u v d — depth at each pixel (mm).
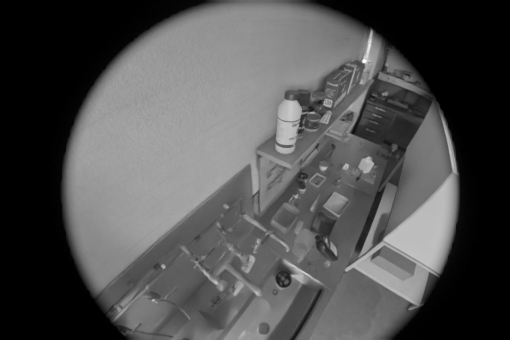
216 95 421
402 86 2366
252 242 1065
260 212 1086
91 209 299
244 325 902
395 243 1097
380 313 1483
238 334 872
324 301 848
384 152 1585
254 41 420
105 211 327
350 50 1035
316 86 877
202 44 322
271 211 1211
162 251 521
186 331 637
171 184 444
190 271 725
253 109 565
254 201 948
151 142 347
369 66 1197
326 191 1329
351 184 1377
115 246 381
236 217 833
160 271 522
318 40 663
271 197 1110
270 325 903
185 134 407
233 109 493
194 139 436
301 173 1367
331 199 1275
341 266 964
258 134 662
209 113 433
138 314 552
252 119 588
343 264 971
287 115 557
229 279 925
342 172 1466
